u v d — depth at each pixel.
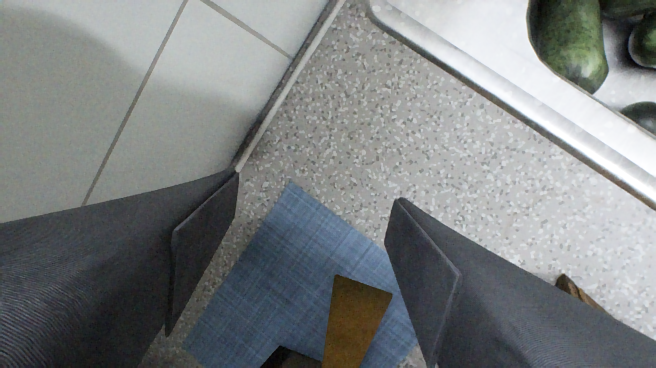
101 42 0.131
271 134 0.299
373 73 0.274
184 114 0.206
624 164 0.240
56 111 0.133
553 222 0.258
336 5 0.271
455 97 0.263
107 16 0.127
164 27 0.152
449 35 0.256
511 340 0.054
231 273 0.323
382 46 0.270
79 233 0.055
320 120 0.288
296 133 0.294
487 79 0.253
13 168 0.132
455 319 0.070
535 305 0.060
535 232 0.261
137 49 0.147
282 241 0.307
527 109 0.249
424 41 0.259
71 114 0.139
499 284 0.066
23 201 0.146
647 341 0.054
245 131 0.296
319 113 0.288
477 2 0.250
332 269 0.300
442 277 0.077
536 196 0.258
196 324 0.339
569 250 0.258
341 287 0.287
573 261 0.258
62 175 0.155
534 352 0.050
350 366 0.230
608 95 0.384
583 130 0.244
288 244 0.306
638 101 0.378
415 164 0.275
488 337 0.059
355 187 0.288
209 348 0.338
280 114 0.295
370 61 0.274
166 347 0.352
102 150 0.167
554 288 0.068
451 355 0.069
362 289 0.289
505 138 0.258
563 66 0.302
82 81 0.134
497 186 0.264
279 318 0.317
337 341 0.245
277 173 0.302
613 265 0.252
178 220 0.073
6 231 0.051
